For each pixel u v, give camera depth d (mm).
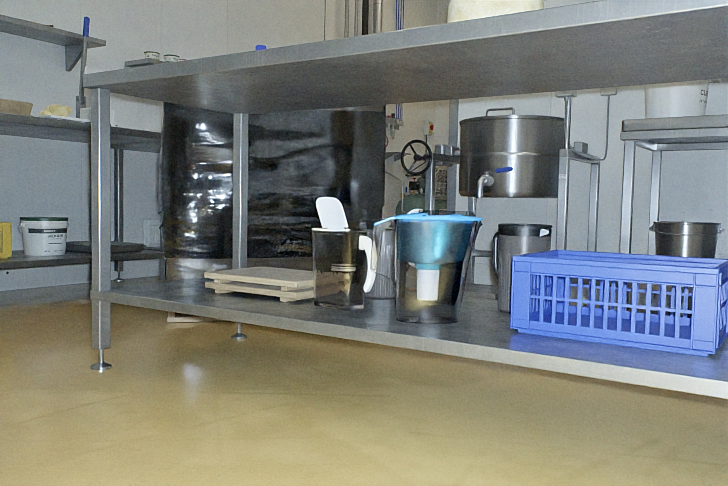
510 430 1564
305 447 1428
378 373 2060
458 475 1298
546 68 1578
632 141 2909
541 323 1455
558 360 1259
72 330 2633
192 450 1399
